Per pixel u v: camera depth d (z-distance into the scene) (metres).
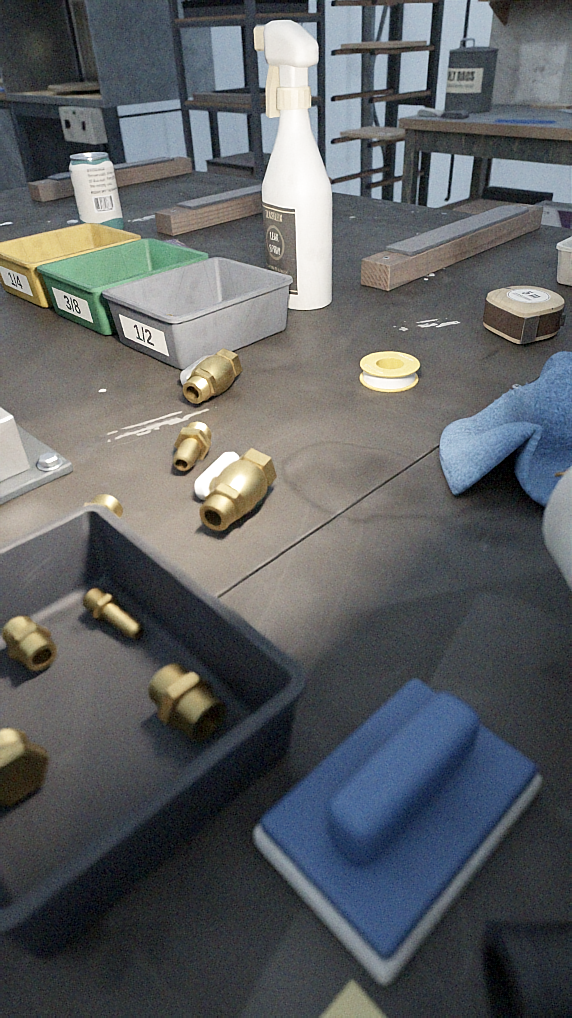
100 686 0.314
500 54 2.759
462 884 0.231
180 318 0.571
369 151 3.551
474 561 0.383
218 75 4.397
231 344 0.635
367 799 0.219
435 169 3.601
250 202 1.103
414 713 0.276
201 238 1.004
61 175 1.299
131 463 0.483
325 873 0.225
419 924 0.219
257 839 0.246
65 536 0.349
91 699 0.308
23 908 0.192
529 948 0.174
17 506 0.443
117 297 0.622
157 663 0.325
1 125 4.582
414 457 0.477
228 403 0.556
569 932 0.181
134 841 0.221
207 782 0.239
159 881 0.244
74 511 0.352
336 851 0.231
